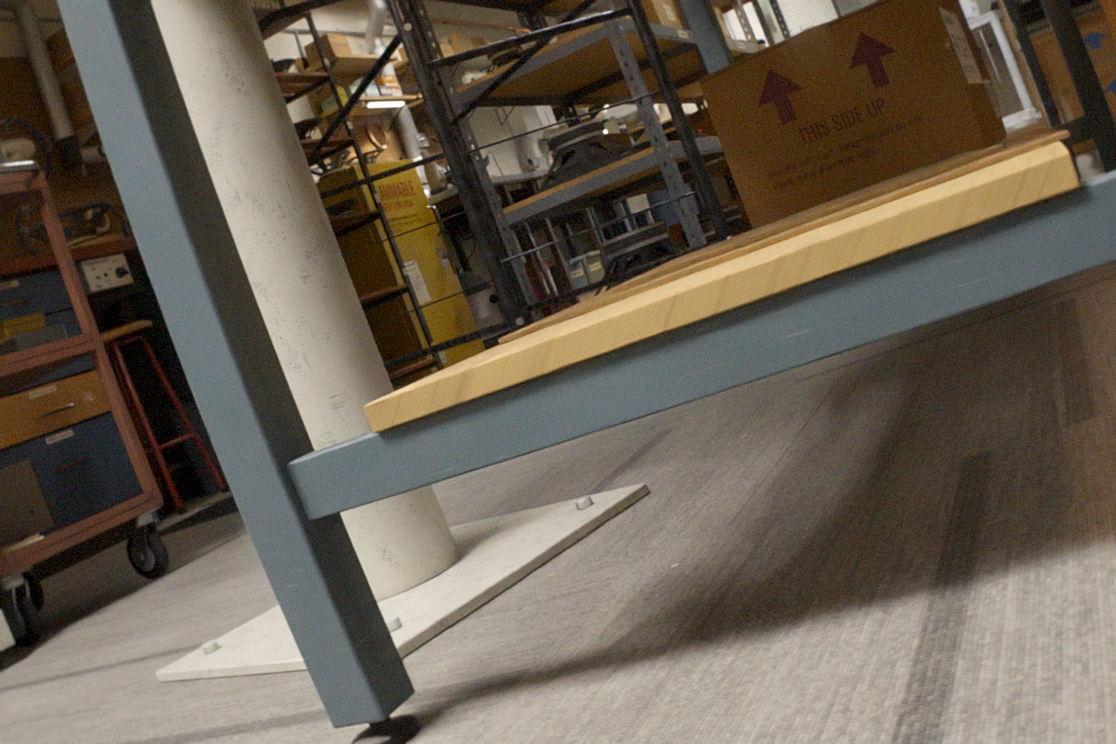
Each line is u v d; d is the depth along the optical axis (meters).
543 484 1.619
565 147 3.729
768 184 1.400
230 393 0.739
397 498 1.193
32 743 1.127
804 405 1.453
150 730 1.024
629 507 1.254
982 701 0.511
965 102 1.280
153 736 0.998
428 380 0.711
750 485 1.138
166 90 0.747
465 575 1.158
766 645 0.697
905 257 0.579
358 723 0.755
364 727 0.824
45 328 2.107
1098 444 0.813
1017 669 0.527
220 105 1.156
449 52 7.445
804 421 1.352
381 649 0.769
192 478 4.415
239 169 1.159
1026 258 0.556
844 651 0.639
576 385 0.658
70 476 3.273
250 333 0.754
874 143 1.335
